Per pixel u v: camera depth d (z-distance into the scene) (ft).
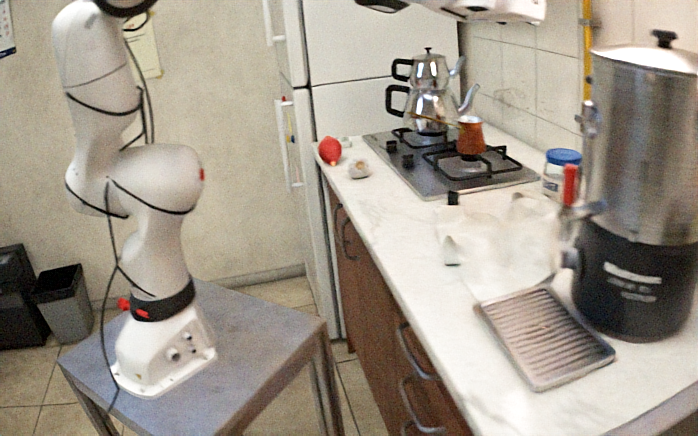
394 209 3.596
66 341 6.897
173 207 2.303
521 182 3.807
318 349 2.988
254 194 7.696
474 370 2.023
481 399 1.859
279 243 8.131
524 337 2.108
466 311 2.418
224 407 2.358
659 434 1.487
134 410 2.324
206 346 2.747
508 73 4.757
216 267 8.021
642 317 1.904
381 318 3.911
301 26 4.970
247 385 2.509
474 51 5.379
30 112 6.228
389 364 3.920
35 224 6.901
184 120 6.967
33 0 5.586
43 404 5.567
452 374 2.019
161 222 2.330
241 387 2.496
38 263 7.157
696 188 1.623
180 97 6.819
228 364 2.675
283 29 5.119
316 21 4.949
